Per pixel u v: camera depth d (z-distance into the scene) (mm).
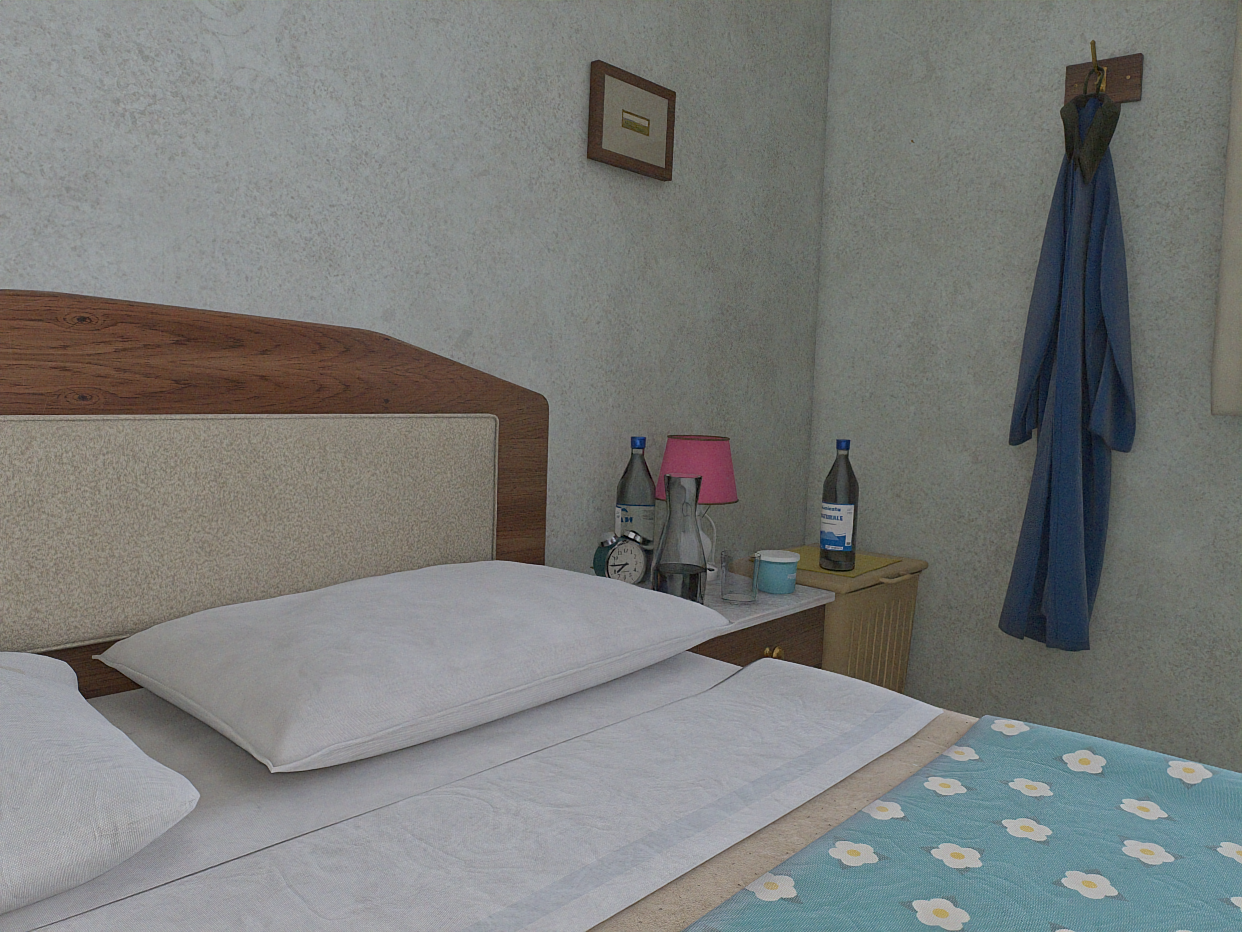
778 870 738
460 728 993
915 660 2339
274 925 642
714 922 662
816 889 710
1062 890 718
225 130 1273
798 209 2378
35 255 1112
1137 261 1944
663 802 868
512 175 1665
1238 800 869
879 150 2343
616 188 1869
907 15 2272
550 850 770
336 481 1344
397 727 903
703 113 2055
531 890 708
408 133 1495
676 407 2076
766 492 2383
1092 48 1892
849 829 811
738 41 2127
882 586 2072
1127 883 730
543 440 1682
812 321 2477
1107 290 1861
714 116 2085
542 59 1692
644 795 880
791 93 2308
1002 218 2138
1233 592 1847
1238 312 1682
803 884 717
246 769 919
